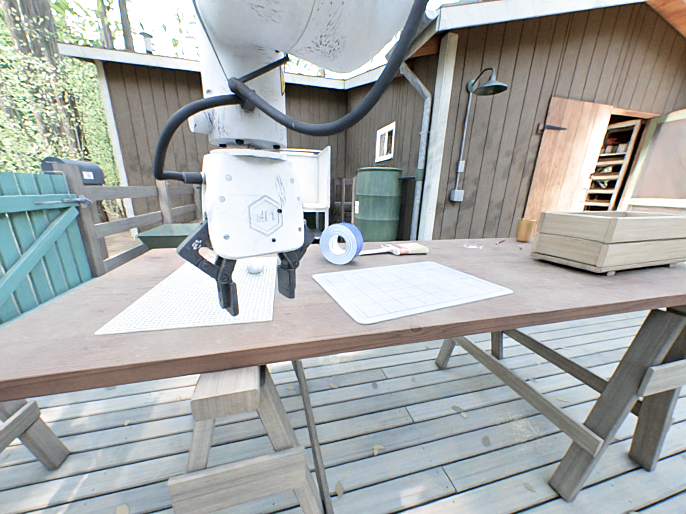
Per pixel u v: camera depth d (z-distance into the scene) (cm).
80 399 123.3
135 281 65.6
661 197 317.6
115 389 129.7
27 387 32.9
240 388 35.9
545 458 100.5
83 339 40.7
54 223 163.9
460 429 111.9
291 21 16.8
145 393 127.6
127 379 35.9
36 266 152.2
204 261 24.8
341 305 54.0
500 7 205.8
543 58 259.8
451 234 292.8
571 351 169.5
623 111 305.3
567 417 88.0
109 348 38.6
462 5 199.3
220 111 21.8
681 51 300.2
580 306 56.7
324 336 43.0
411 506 85.0
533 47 253.9
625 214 103.9
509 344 175.7
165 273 72.1
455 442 106.1
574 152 300.6
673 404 84.4
